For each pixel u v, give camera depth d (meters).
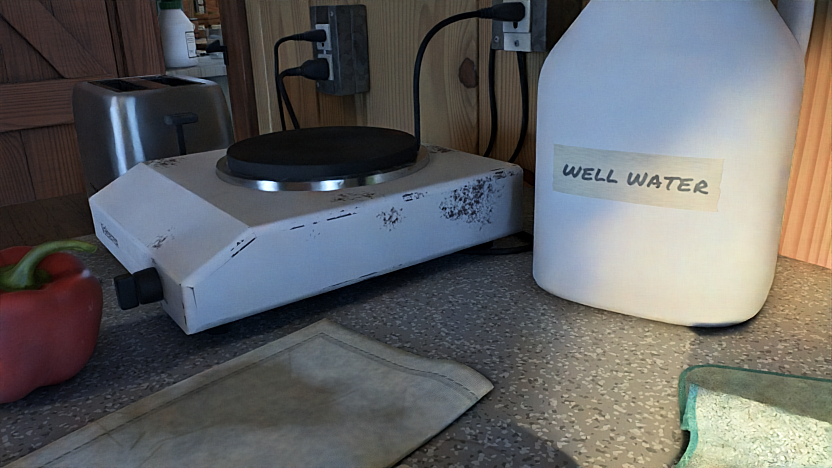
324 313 0.434
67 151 1.860
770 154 0.362
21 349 0.323
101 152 0.789
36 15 1.723
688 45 0.357
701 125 0.357
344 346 0.381
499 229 0.513
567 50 0.397
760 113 0.351
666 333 0.394
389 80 0.872
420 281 0.478
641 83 0.367
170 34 2.166
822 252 0.482
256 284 0.399
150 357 0.387
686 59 0.356
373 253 0.446
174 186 0.492
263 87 1.191
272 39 1.119
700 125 0.357
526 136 0.695
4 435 0.320
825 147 0.465
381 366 0.359
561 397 0.335
